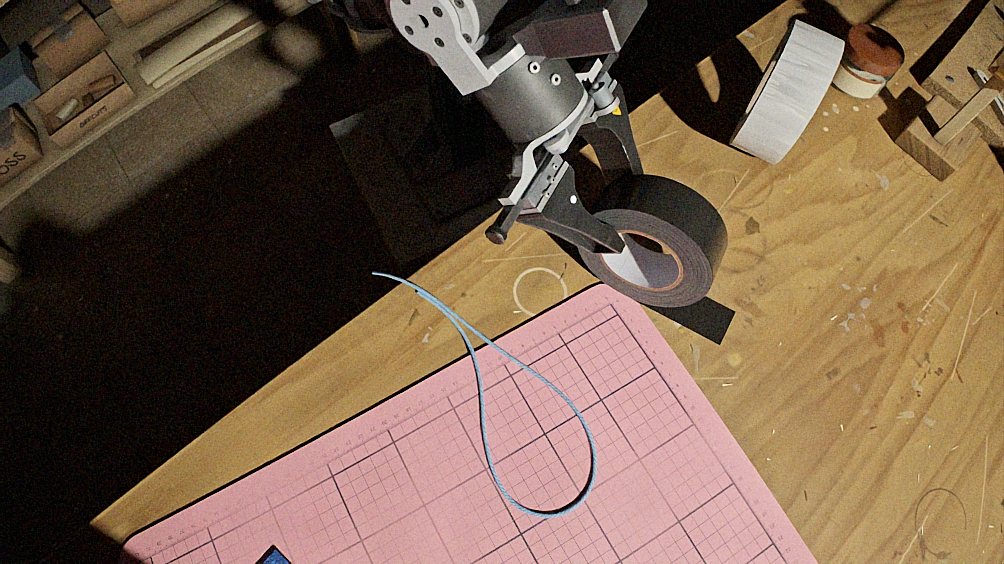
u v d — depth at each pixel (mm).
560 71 286
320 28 1654
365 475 362
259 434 376
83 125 1252
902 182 456
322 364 397
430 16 252
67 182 1439
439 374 389
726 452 363
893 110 491
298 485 359
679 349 397
